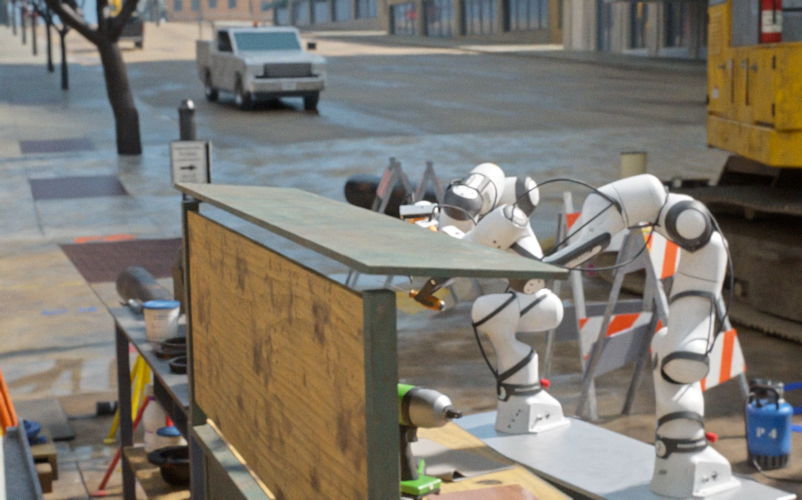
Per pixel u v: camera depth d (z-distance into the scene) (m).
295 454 2.478
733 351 6.487
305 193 3.360
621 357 6.646
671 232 3.192
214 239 3.082
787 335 8.617
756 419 5.968
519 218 3.164
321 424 2.291
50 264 12.961
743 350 8.417
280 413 2.570
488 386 7.631
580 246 3.189
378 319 1.960
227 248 2.949
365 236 2.342
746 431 5.919
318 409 2.304
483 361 8.277
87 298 10.945
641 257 6.387
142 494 5.822
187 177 9.136
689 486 3.295
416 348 8.705
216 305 3.107
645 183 3.228
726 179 12.056
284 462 2.564
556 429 3.942
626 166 10.523
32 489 2.850
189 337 3.429
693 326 3.245
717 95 10.299
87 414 7.196
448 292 10.855
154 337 4.656
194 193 3.172
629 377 7.768
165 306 4.636
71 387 7.844
